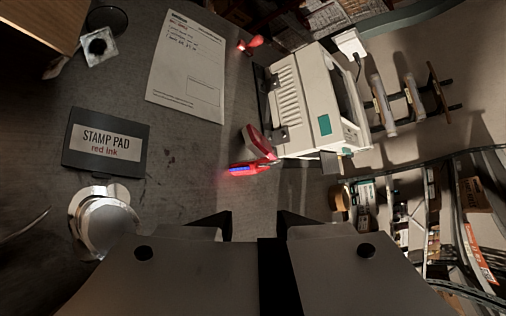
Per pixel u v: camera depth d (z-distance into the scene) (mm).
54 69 162
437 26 1450
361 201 1924
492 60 1208
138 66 274
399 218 1537
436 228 1312
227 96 404
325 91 401
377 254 53
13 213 126
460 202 1060
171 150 291
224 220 98
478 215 1208
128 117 251
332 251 57
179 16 349
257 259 56
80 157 182
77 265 152
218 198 333
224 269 52
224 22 453
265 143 397
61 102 178
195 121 334
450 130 1453
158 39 307
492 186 1088
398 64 1877
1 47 142
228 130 385
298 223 93
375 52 2063
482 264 986
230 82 420
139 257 51
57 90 173
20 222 127
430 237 1338
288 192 484
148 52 290
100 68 226
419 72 1700
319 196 601
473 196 1068
